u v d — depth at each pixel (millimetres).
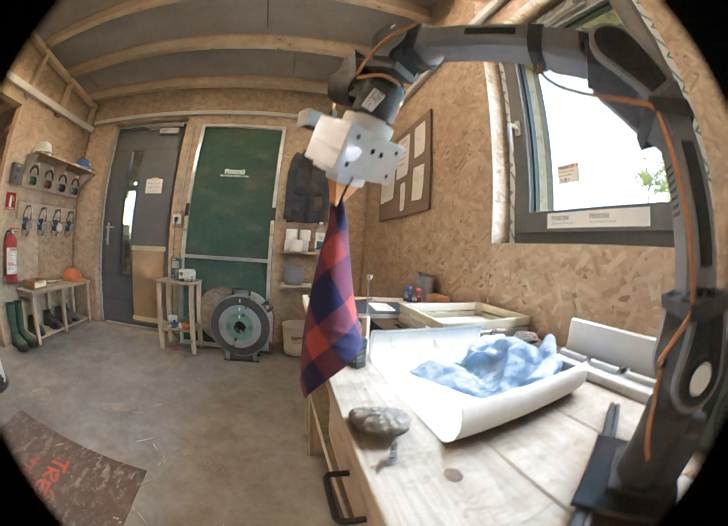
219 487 743
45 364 917
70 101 1354
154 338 2100
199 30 1444
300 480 898
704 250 85
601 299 513
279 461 1001
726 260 155
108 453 630
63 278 1668
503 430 291
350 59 328
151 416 1042
